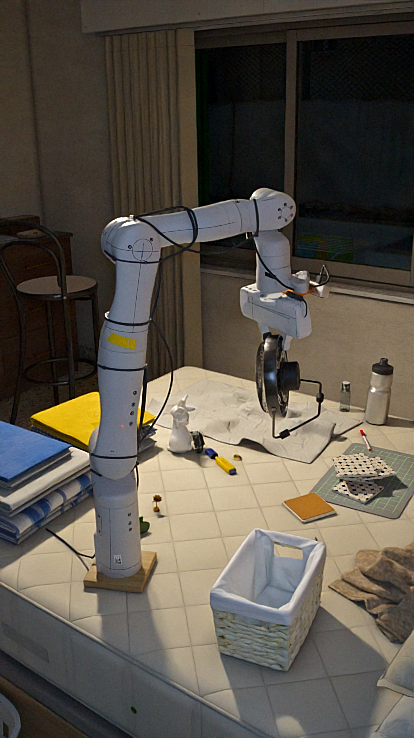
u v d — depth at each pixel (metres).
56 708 1.507
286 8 2.944
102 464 1.392
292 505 1.784
